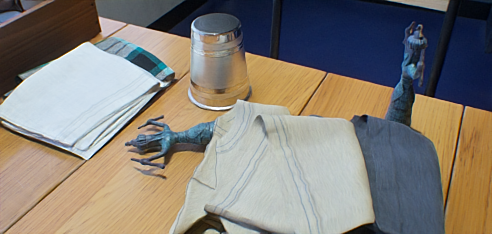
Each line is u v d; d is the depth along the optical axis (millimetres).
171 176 409
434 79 917
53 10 558
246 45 2163
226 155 395
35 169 420
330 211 322
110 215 373
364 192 327
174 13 2318
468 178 400
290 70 556
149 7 2110
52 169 419
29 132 450
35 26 538
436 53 897
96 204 383
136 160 409
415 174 362
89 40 632
